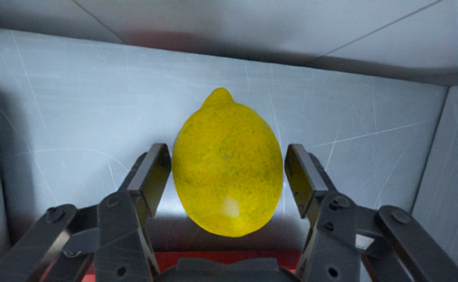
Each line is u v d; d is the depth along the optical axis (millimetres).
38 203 155
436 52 145
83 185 156
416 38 126
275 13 111
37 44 133
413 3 91
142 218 82
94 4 121
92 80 142
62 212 66
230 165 92
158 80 146
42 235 61
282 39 148
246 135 97
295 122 164
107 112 147
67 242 67
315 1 96
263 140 100
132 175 90
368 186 185
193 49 195
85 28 164
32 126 143
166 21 136
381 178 184
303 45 156
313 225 81
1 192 144
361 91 165
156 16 129
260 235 182
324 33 131
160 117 152
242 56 203
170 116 152
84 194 157
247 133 97
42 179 151
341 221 65
